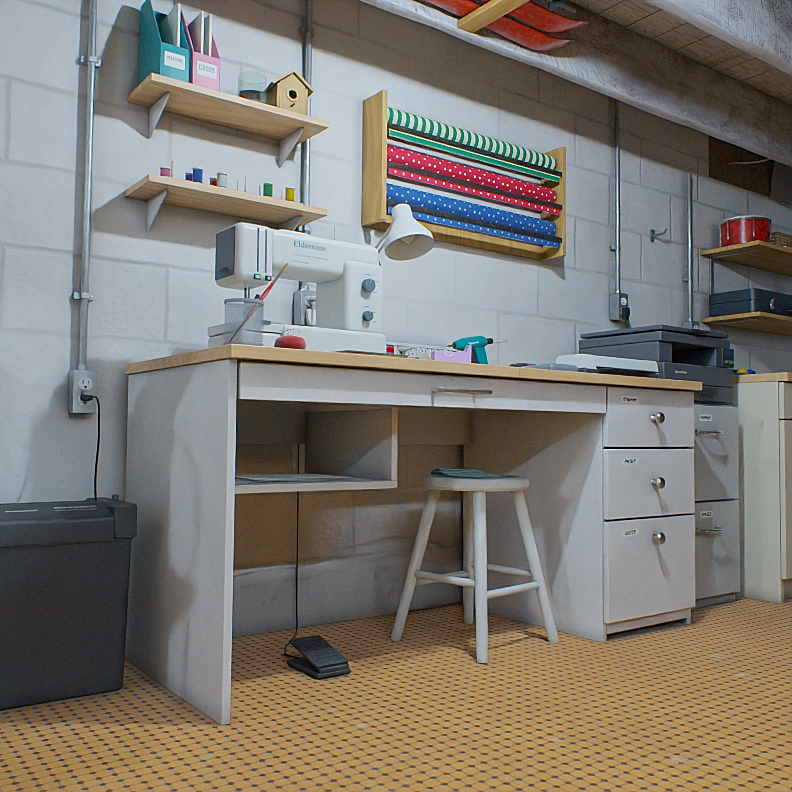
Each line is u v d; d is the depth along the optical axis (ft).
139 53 7.096
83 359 6.686
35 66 6.639
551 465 7.996
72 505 5.905
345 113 8.409
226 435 5.312
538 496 8.118
